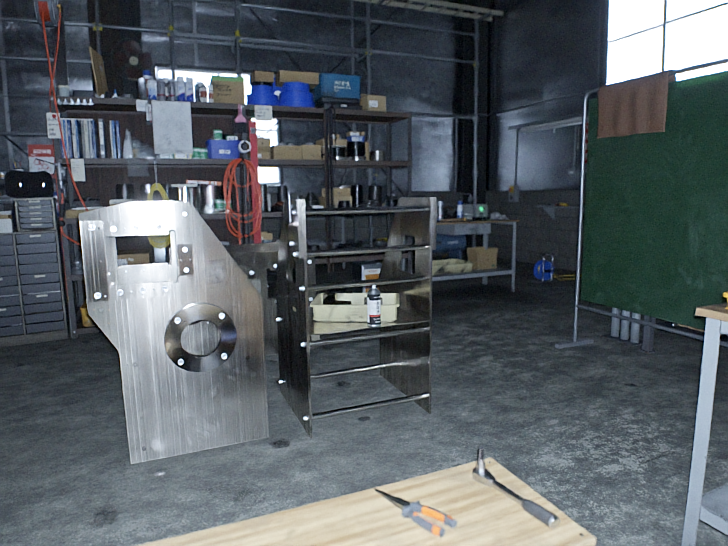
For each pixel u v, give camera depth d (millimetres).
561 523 1115
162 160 4196
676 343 3773
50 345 3923
